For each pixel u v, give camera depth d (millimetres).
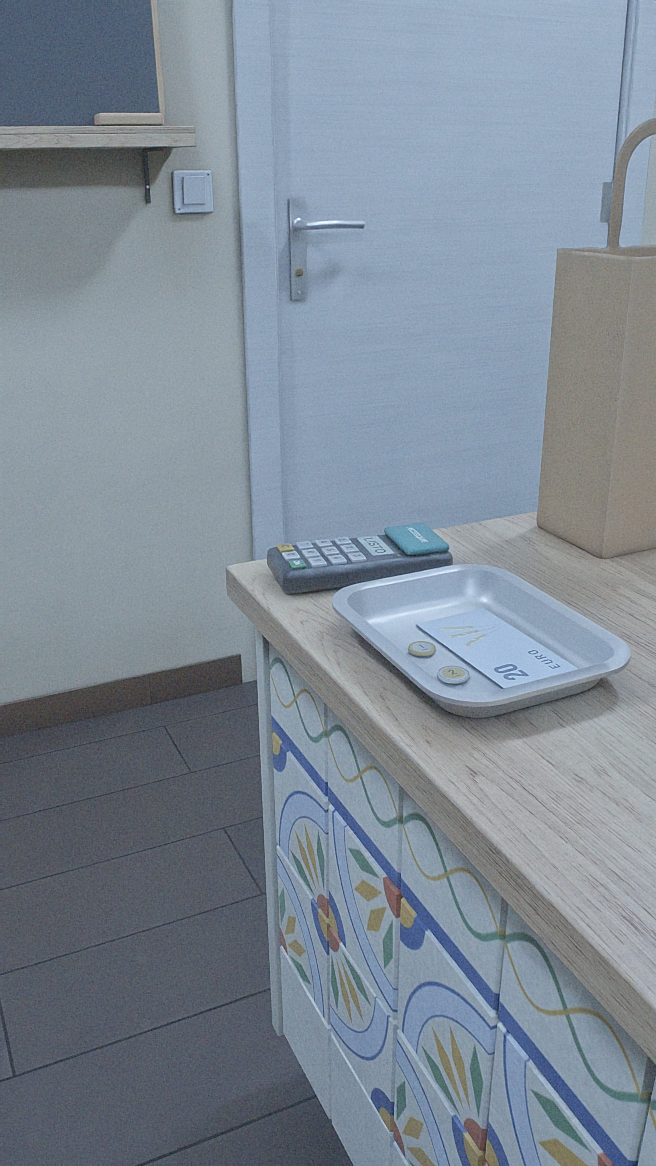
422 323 2208
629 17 2147
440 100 2039
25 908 1621
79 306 1871
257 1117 1255
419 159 2066
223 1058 1342
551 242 2275
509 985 677
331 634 854
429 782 656
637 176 2279
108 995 1447
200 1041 1369
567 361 1002
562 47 2112
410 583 888
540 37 2082
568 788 639
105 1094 1288
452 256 2180
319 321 2102
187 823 1832
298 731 991
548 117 2158
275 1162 1196
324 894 1006
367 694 756
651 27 2155
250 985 1464
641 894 545
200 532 2147
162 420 2021
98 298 1880
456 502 2424
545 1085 655
